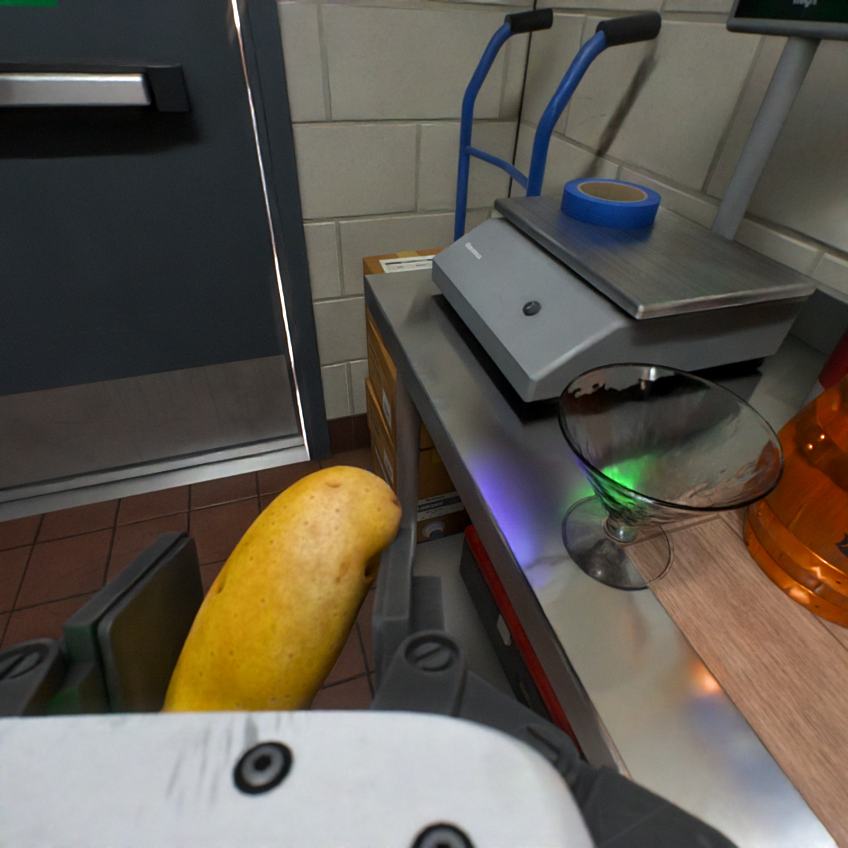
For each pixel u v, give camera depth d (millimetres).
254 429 1547
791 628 306
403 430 796
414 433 801
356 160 1087
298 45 927
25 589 1222
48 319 1155
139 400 1359
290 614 102
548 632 302
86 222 1059
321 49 945
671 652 293
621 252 495
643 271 461
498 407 465
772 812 235
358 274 1259
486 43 1024
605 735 259
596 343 428
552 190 1069
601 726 262
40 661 86
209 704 104
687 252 503
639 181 825
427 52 1000
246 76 1026
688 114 710
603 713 266
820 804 238
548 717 724
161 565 110
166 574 111
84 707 86
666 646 295
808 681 282
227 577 109
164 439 1463
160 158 1030
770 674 284
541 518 367
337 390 1465
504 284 527
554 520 366
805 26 442
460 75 1046
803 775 247
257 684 101
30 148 953
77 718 53
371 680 1094
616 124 849
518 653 794
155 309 1221
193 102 989
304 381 1393
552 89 1002
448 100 1069
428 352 532
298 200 1089
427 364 515
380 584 102
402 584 99
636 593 322
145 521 1392
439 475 1186
